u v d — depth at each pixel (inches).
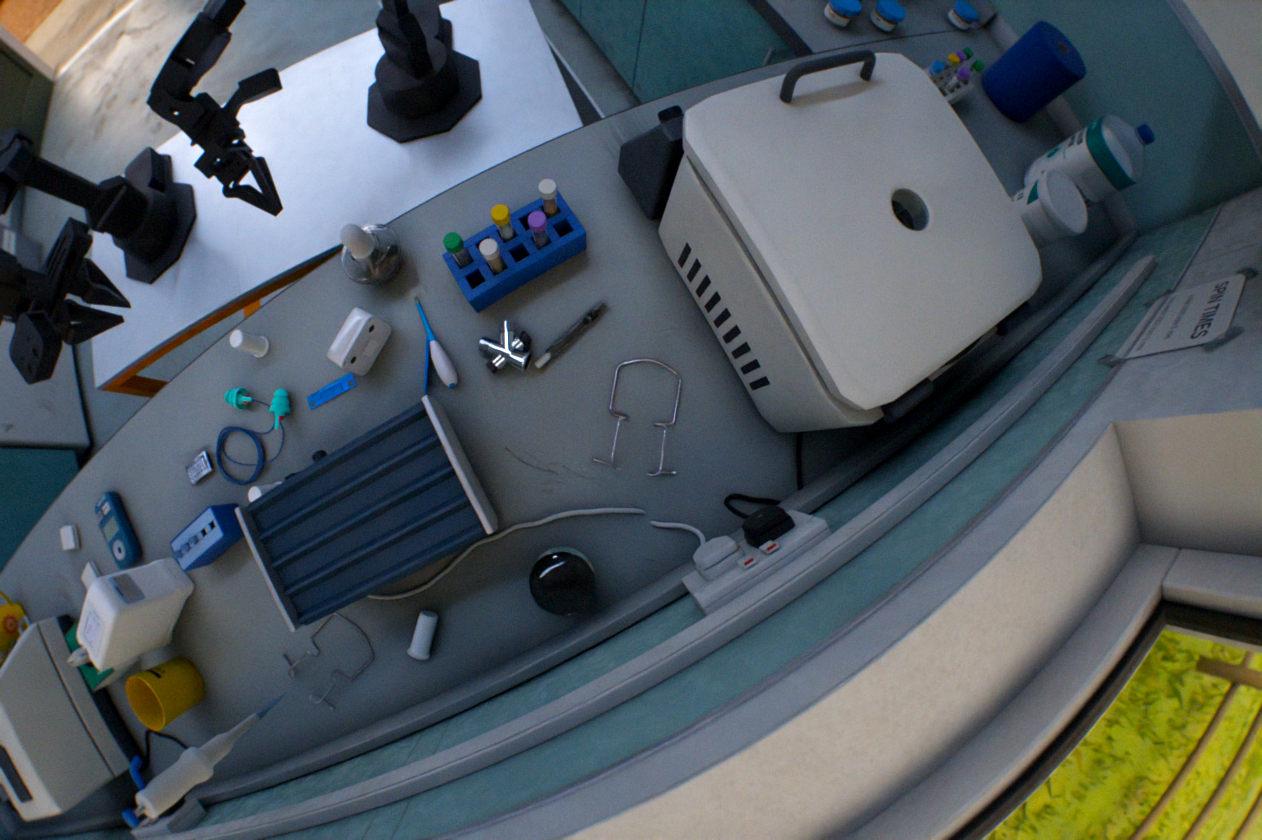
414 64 22.50
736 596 17.06
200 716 19.90
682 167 17.69
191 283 24.36
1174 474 9.78
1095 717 8.79
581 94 62.36
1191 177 20.08
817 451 25.07
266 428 22.09
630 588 23.56
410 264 23.56
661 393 24.43
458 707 19.96
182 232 24.10
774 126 16.00
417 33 20.61
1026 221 23.39
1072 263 28.69
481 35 27.69
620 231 24.83
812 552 16.78
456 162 26.85
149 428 21.03
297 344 22.60
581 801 10.52
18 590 17.66
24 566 18.08
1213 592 7.54
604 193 24.91
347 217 25.90
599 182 24.93
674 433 24.35
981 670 10.66
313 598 17.92
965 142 17.18
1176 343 11.85
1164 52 16.30
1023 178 28.73
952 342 16.28
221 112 14.20
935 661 10.52
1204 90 14.87
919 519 15.54
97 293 10.71
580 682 18.00
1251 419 6.52
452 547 18.54
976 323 16.49
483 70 27.49
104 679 16.46
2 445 30.21
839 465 24.57
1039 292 27.90
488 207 24.21
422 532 18.72
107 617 13.94
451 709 19.91
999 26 28.92
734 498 24.18
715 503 24.31
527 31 28.05
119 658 15.12
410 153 26.59
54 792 9.21
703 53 40.15
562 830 9.57
